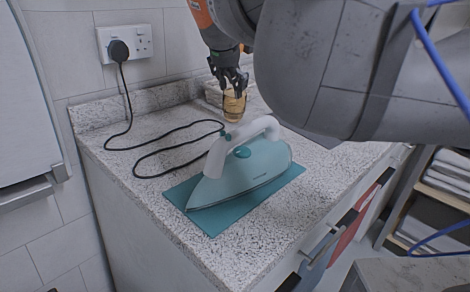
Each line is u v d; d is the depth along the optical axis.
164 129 0.832
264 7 0.252
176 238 0.522
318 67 0.225
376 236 1.720
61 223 0.875
